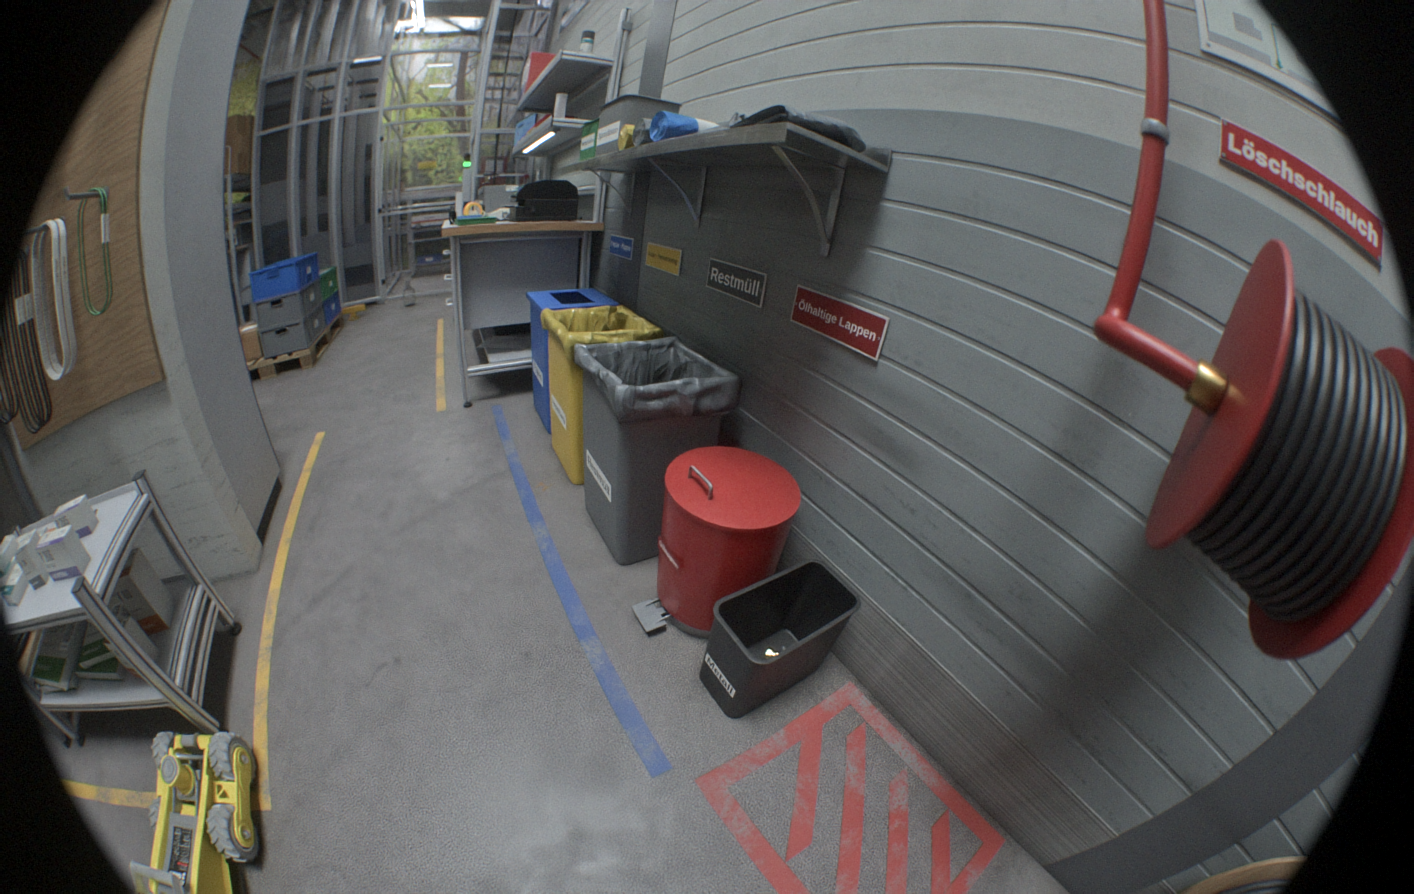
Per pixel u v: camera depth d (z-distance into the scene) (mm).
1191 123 164
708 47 896
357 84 2354
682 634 1044
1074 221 392
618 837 591
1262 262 113
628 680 907
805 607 1015
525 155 2211
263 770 410
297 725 546
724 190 1028
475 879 444
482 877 452
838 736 830
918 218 615
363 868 365
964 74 426
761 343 1057
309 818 390
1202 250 236
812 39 628
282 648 681
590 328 1508
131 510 311
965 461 658
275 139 1853
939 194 565
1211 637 276
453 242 1442
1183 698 300
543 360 1609
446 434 1657
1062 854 427
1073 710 485
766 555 887
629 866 542
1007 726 606
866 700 916
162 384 441
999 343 558
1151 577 380
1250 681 192
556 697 834
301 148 2266
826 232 788
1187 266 265
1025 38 304
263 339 1761
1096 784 411
